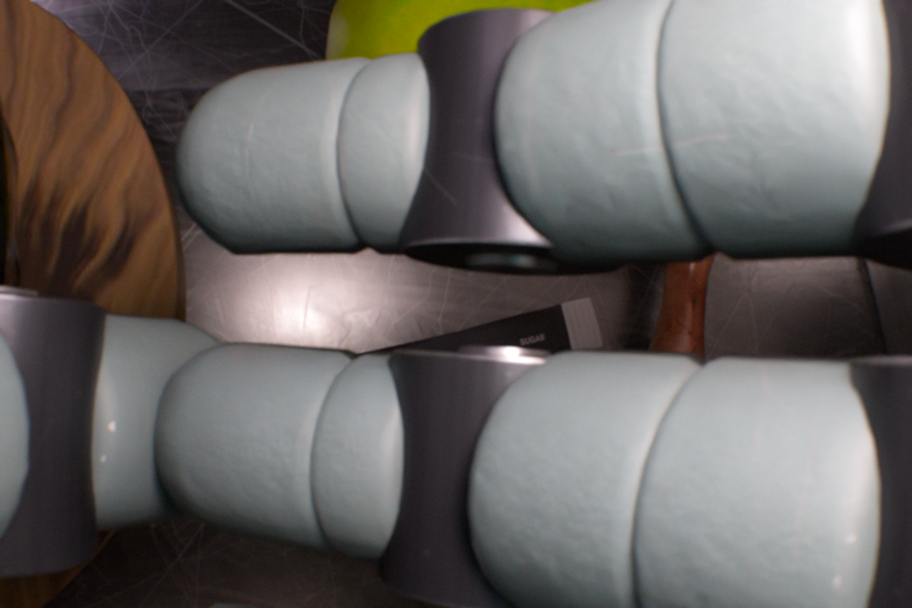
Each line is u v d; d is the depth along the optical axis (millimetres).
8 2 131
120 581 158
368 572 171
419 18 119
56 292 131
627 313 190
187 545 162
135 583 159
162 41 168
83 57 134
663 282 193
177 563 161
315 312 173
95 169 134
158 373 51
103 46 165
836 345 205
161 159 167
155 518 54
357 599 170
